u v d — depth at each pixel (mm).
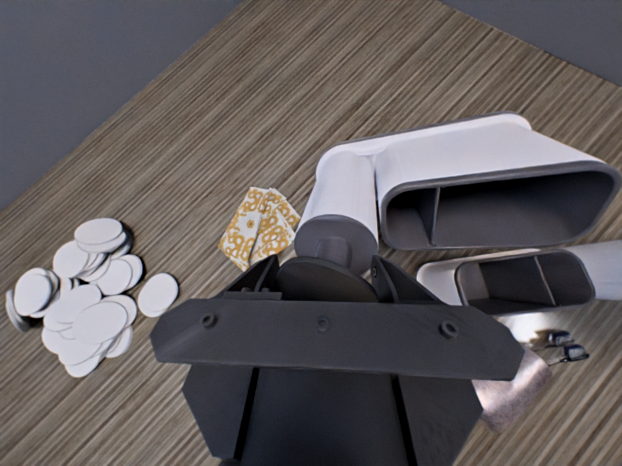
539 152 145
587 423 302
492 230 180
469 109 426
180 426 361
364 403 68
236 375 87
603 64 396
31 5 362
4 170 467
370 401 69
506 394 254
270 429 66
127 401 380
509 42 449
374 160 247
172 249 435
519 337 333
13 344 429
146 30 477
